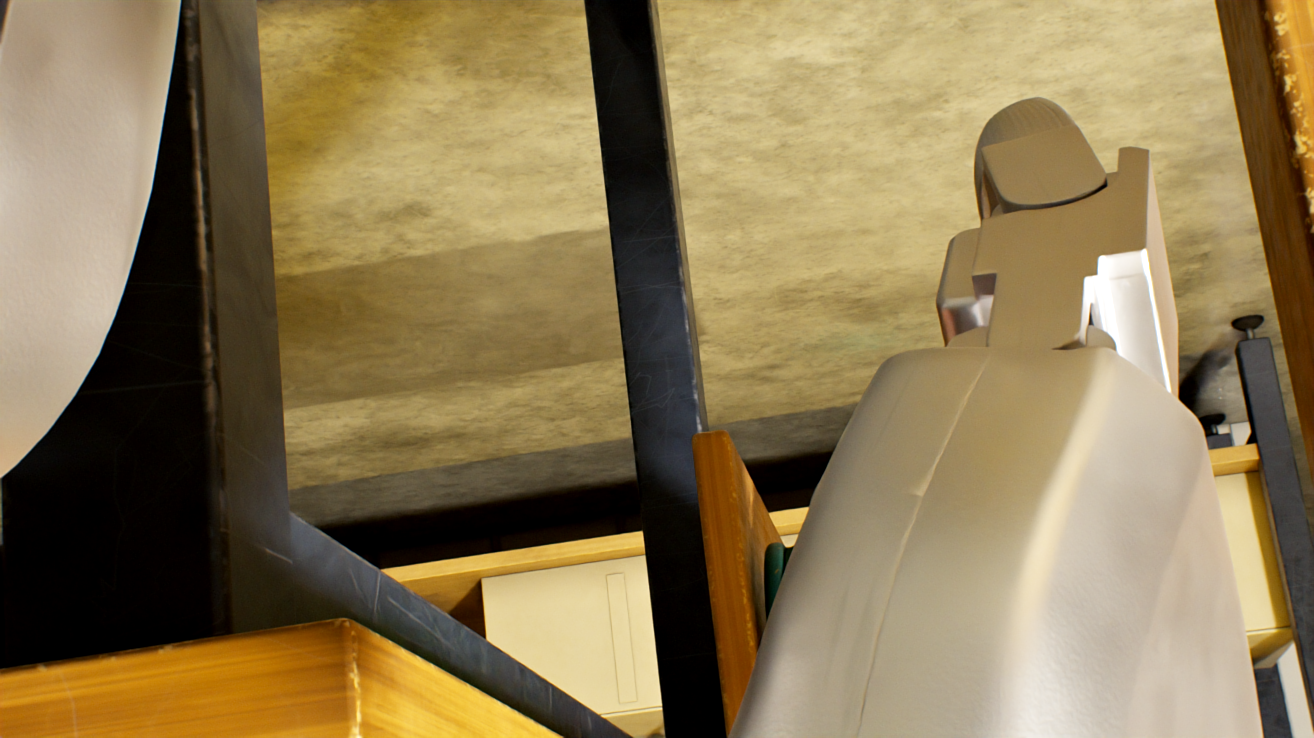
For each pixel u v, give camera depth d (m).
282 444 0.407
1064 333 0.248
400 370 2.551
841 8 1.759
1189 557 0.233
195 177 0.386
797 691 0.212
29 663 0.366
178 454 0.372
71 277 0.229
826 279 2.409
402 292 2.291
